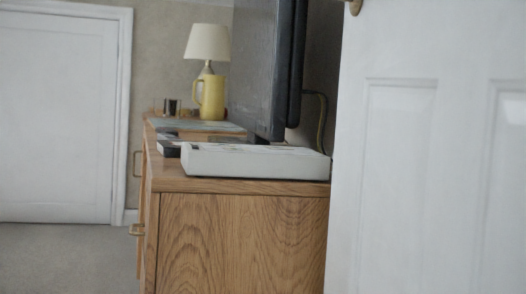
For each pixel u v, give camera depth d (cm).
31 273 280.1
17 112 361.8
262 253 136.1
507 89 73.0
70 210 370.7
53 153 367.0
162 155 166.5
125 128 369.8
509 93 72.9
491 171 75.5
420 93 93.4
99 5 361.3
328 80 189.6
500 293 72.1
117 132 369.8
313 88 205.2
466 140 79.8
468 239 78.4
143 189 250.2
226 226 134.2
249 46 194.1
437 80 87.8
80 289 263.0
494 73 74.8
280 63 158.4
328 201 137.5
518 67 70.5
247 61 196.4
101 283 271.8
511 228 70.6
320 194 137.0
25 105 362.1
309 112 208.5
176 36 371.5
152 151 175.6
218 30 346.4
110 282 273.7
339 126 123.5
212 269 134.6
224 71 378.0
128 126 371.6
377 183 105.3
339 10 182.6
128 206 375.9
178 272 133.4
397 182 98.1
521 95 70.8
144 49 369.1
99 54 366.2
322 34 198.2
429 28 90.4
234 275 135.5
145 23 367.9
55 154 367.2
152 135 222.6
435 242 86.0
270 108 159.9
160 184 131.1
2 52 357.7
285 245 136.8
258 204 134.9
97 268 292.1
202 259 134.0
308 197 136.8
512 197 70.6
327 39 192.7
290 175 136.9
